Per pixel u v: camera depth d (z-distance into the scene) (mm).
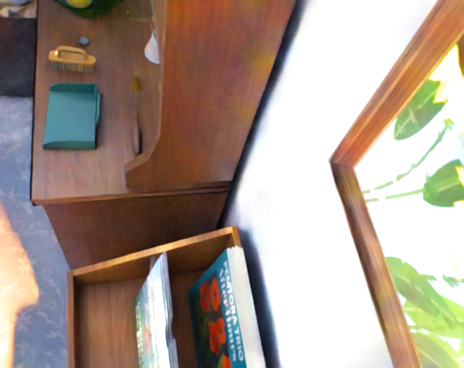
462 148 376
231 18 636
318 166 661
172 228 1258
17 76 1956
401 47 453
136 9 1289
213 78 740
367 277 515
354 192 549
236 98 797
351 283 589
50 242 1793
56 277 1733
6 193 1857
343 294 613
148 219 1176
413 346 462
